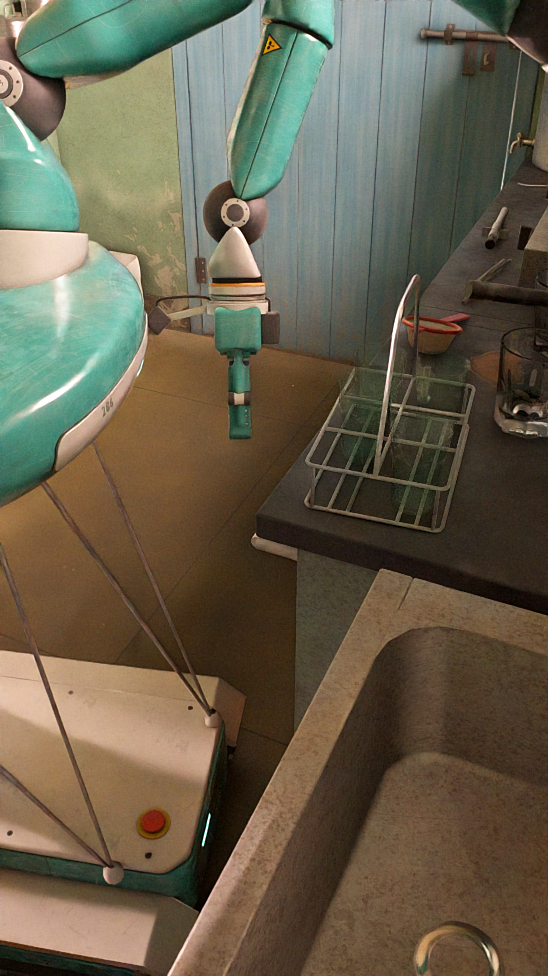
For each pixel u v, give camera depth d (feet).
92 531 6.563
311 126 7.569
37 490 7.026
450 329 3.374
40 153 2.649
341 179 7.737
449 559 2.324
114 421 7.947
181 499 6.906
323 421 7.916
